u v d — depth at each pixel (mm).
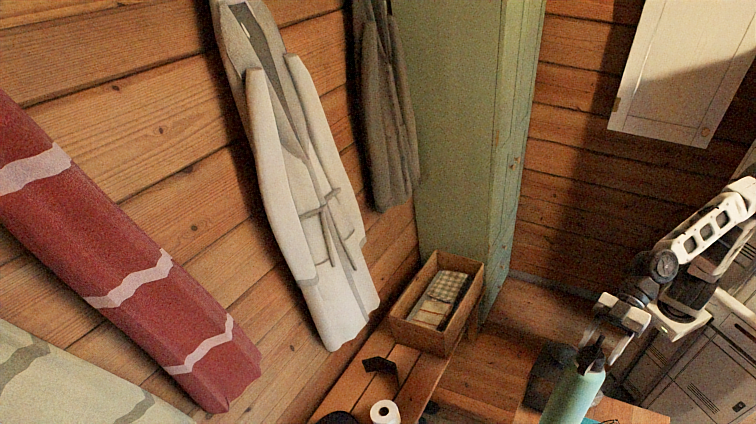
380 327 1734
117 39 591
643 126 1540
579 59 1569
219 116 779
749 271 1101
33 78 521
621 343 749
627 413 1287
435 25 1157
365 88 1062
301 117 861
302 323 1244
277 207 878
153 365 807
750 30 1225
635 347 1710
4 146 468
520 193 2142
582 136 1795
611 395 1904
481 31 1127
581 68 1596
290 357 1239
